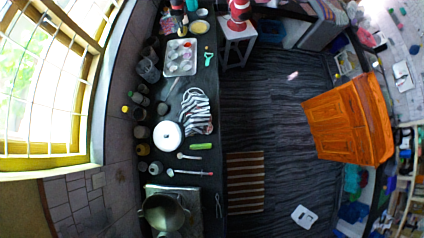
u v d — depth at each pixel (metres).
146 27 0.957
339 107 1.056
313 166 1.566
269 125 1.703
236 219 1.439
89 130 0.524
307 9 1.164
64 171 0.293
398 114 0.802
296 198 1.475
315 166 1.565
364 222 0.856
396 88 0.822
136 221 0.640
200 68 0.980
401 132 0.702
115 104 0.642
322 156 1.481
